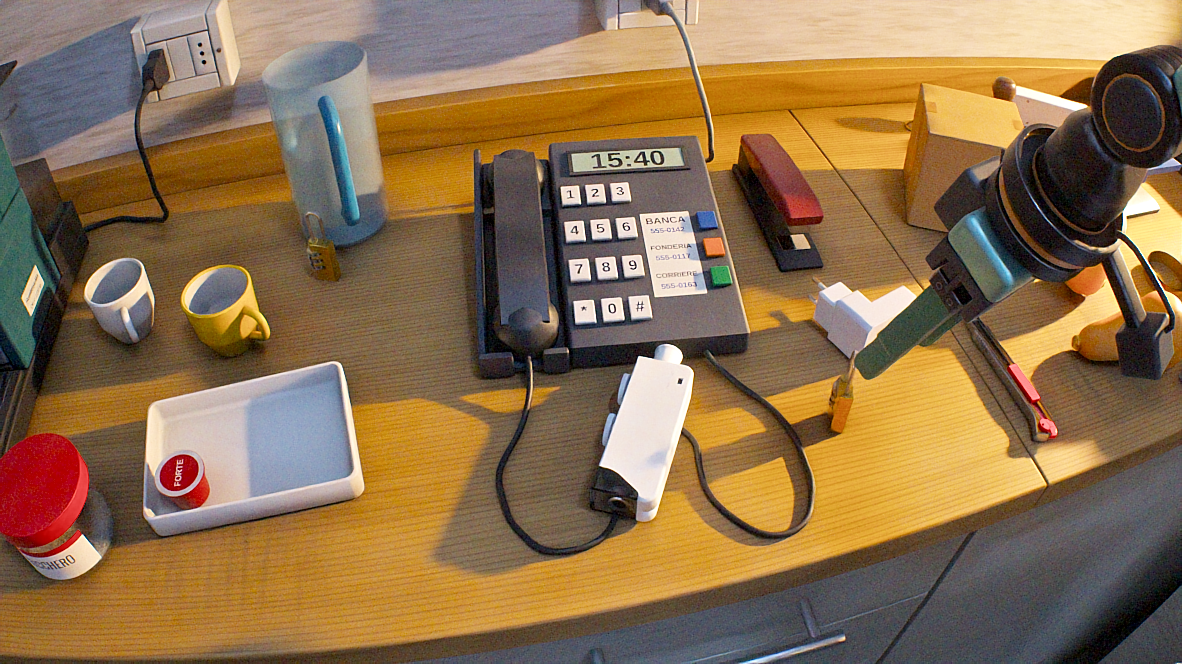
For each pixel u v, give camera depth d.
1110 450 0.530
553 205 0.671
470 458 0.543
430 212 0.746
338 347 0.619
